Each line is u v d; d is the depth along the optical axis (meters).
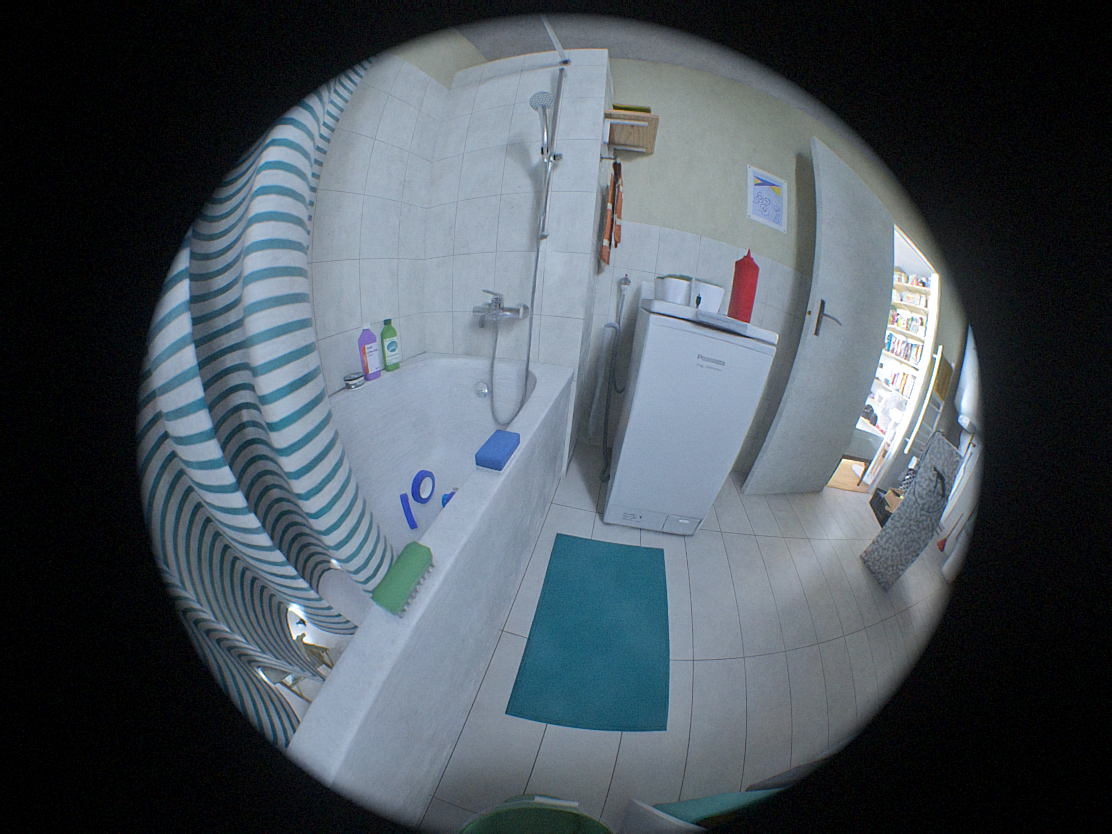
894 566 0.494
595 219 0.781
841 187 0.358
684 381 0.717
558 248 0.826
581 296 0.901
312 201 0.149
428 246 0.893
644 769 0.273
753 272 0.547
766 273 0.915
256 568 0.129
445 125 0.558
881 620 0.387
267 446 0.175
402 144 0.481
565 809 0.125
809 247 0.745
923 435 0.745
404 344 0.994
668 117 0.596
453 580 0.296
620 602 0.760
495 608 0.541
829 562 0.793
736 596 0.751
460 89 0.425
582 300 0.907
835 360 0.838
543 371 0.952
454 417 1.127
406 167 0.576
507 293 0.948
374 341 0.754
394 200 0.626
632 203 0.930
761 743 0.237
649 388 0.753
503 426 1.093
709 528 1.064
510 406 1.060
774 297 0.959
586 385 1.449
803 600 0.664
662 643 0.623
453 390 1.088
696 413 0.752
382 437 0.879
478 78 0.385
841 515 1.068
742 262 0.551
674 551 0.958
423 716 0.214
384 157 0.459
